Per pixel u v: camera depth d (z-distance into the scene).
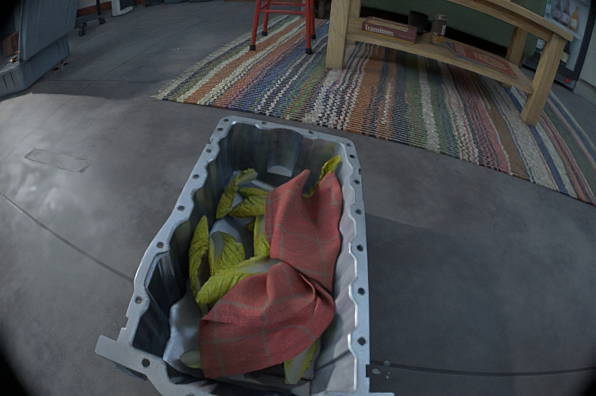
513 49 1.085
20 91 1.033
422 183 0.657
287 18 1.673
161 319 0.307
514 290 0.460
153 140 0.712
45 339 0.320
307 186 0.582
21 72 0.965
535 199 0.649
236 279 0.345
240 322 0.313
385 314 0.435
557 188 0.684
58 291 0.391
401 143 0.760
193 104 0.847
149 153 0.674
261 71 1.020
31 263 0.414
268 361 0.317
